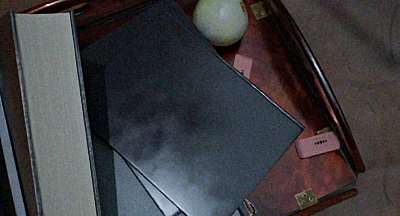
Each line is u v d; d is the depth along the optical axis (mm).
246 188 532
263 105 561
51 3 570
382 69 679
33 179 411
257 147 546
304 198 608
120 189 541
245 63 648
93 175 442
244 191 530
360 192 626
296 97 647
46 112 426
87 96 550
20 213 438
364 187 629
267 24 675
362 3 708
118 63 564
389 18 704
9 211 451
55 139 431
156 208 537
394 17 705
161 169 532
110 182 542
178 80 563
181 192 526
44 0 676
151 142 540
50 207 424
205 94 560
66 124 436
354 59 681
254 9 681
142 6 683
